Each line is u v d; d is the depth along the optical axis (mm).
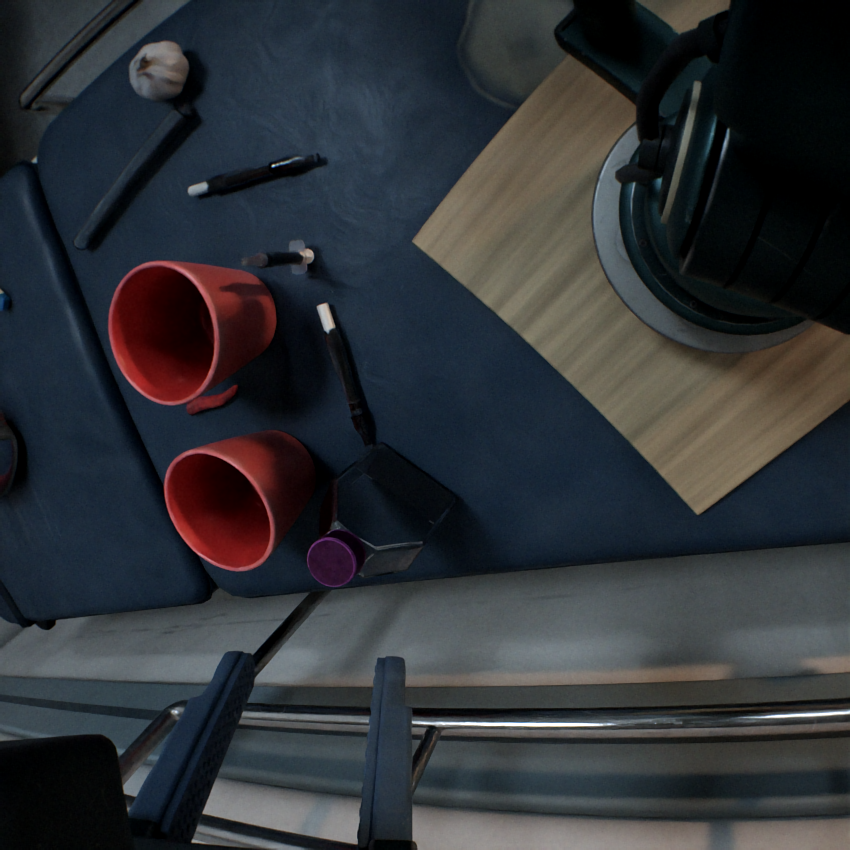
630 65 178
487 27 244
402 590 883
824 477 340
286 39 275
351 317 392
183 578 626
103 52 873
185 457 397
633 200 208
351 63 279
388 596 879
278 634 624
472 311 363
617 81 186
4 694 983
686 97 102
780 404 318
